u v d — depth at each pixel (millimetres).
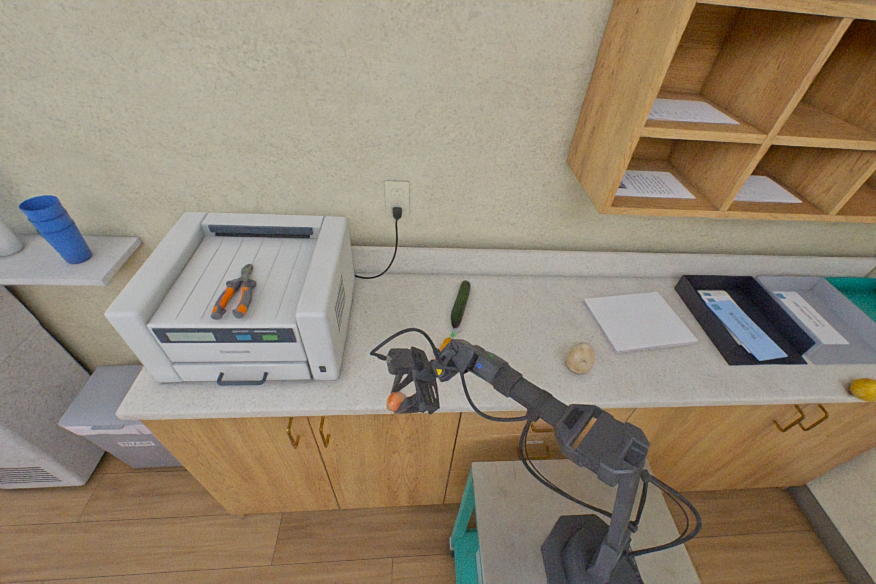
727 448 1338
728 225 1305
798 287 1395
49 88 882
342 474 1253
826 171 956
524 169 1108
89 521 1468
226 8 805
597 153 911
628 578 756
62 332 1426
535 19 858
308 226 1023
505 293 1264
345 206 1148
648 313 1232
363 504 1461
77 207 1089
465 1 827
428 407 763
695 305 1252
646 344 1135
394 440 1113
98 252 1098
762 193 1001
